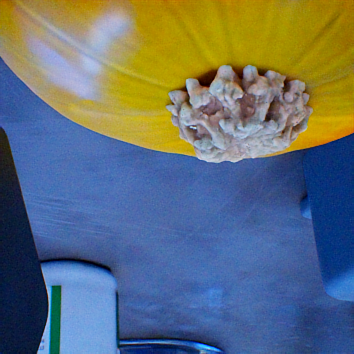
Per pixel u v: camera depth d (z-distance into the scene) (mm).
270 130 104
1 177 79
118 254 323
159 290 367
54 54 107
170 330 428
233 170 260
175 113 110
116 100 112
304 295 385
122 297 373
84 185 264
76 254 320
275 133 106
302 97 108
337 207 223
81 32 100
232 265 342
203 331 433
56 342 300
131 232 303
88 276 320
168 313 400
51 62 109
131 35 98
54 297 310
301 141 124
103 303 319
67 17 99
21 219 85
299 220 301
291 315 415
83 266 321
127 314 398
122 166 253
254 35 95
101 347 309
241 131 103
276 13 93
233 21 94
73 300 310
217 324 422
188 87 104
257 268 347
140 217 290
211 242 316
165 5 93
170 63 101
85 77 109
